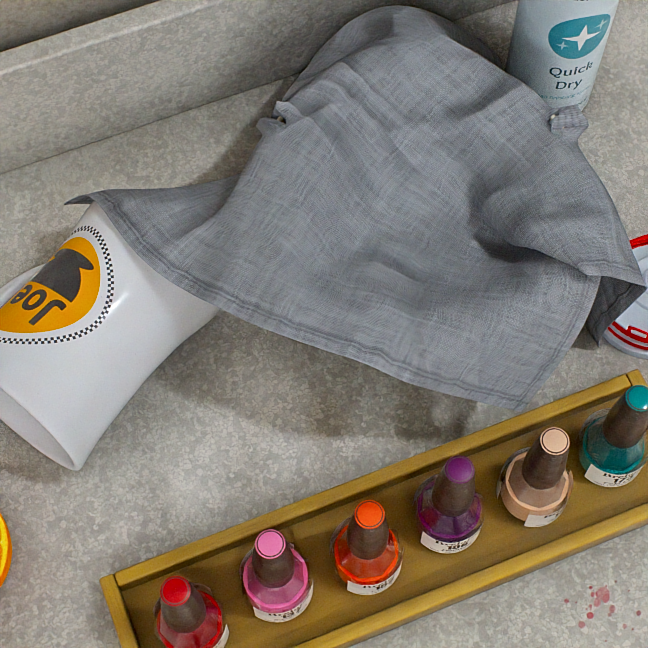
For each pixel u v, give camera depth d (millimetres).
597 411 674
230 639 650
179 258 641
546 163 647
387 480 672
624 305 670
